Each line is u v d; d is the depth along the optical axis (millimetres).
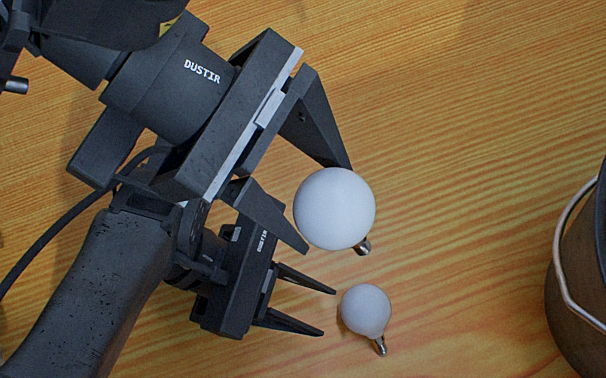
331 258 852
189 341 821
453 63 927
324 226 477
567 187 887
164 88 416
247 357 818
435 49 932
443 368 822
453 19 945
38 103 893
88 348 493
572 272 710
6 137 880
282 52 435
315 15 939
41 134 882
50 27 371
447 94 915
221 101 424
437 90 916
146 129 889
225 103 421
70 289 526
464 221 870
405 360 823
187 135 430
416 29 939
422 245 861
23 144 878
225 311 655
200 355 817
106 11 358
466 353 828
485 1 954
